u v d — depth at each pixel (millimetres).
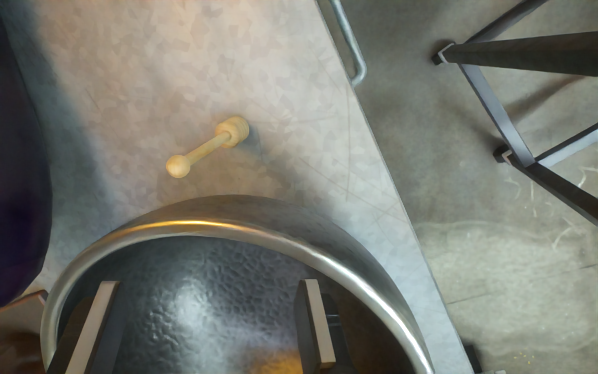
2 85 257
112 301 124
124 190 326
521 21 941
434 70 1017
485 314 1262
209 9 259
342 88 262
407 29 993
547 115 1008
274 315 337
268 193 302
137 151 310
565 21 924
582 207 648
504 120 843
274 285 326
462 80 1014
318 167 287
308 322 130
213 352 339
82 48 286
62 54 291
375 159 276
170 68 279
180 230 174
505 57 528
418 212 1173
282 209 199
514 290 1211
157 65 280
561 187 729
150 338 312
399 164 1129
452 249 1198
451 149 1085
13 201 250
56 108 309
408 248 298
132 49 279
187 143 299
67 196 340
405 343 175
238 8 255
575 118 998
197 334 337
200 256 318
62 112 309
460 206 1142
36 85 304
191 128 294
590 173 1042
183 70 278
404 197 1164
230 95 279
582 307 1191
